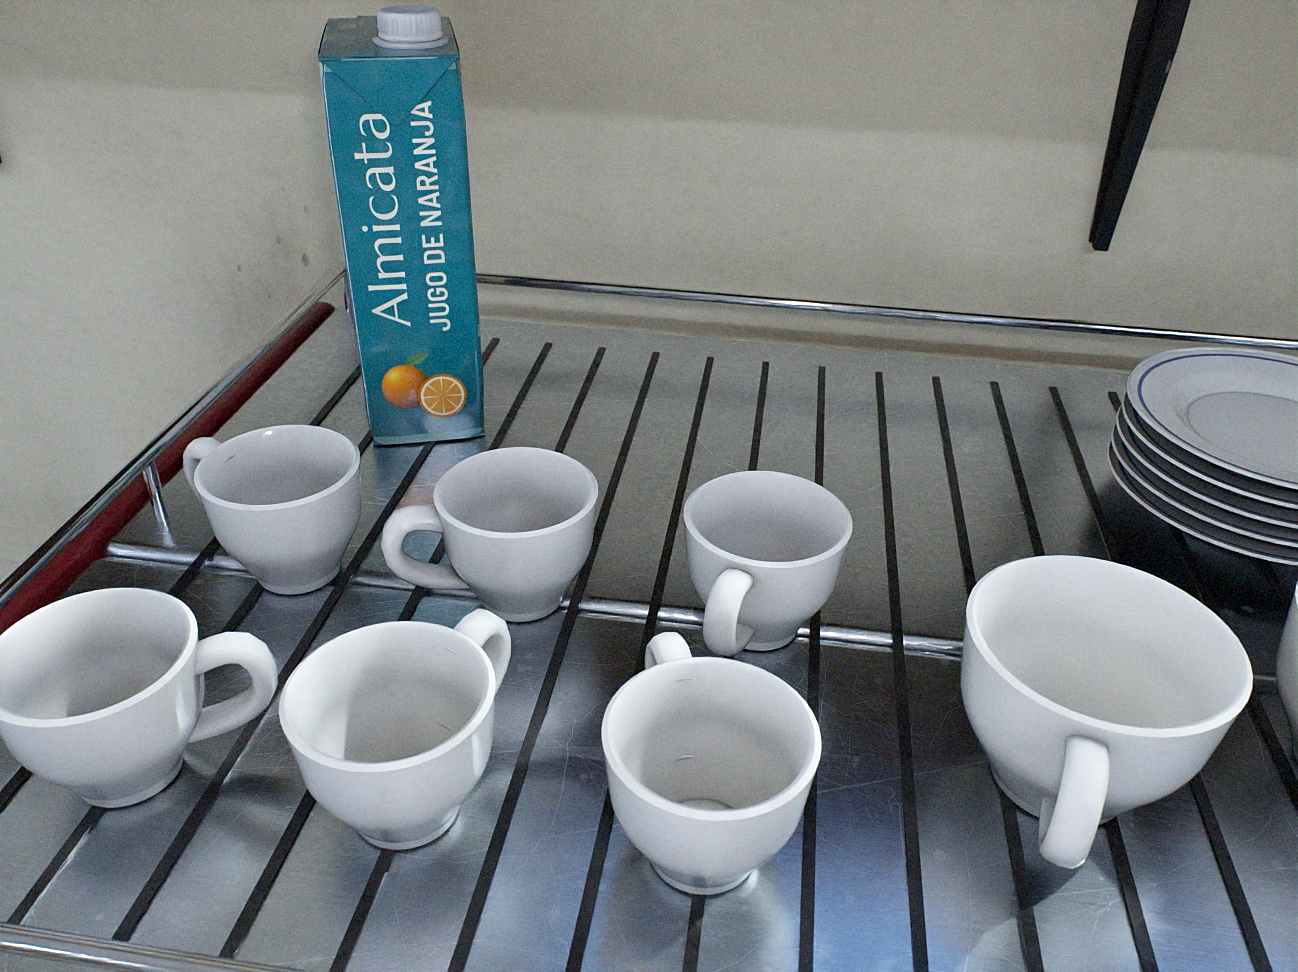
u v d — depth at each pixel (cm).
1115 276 64.1
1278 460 44.9
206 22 64.1
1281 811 34.5
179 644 34.6
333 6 62.5
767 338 69.8
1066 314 65.9
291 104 66.1
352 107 43.3
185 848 32.4
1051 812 31.3
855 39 59.1
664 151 64.1
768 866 32.3
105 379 79.9
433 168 45.3
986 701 31.8
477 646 32.6
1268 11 55.4
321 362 59.8
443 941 30.0
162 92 66.9
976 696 32.4
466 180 46.0
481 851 32.6
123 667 35.5
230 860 32.1
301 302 58.0
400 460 51.3
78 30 65.6
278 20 63.4
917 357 61.9
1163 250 62.8
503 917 30.7
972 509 48.8
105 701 35.4
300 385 57.4
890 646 41.4
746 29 59.7
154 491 45.8
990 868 32.4
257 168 68.8
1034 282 65.1
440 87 43.6
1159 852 33.1
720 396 57.4
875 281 66.6
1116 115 58.9
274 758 35.5
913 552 45.9
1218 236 61.9
